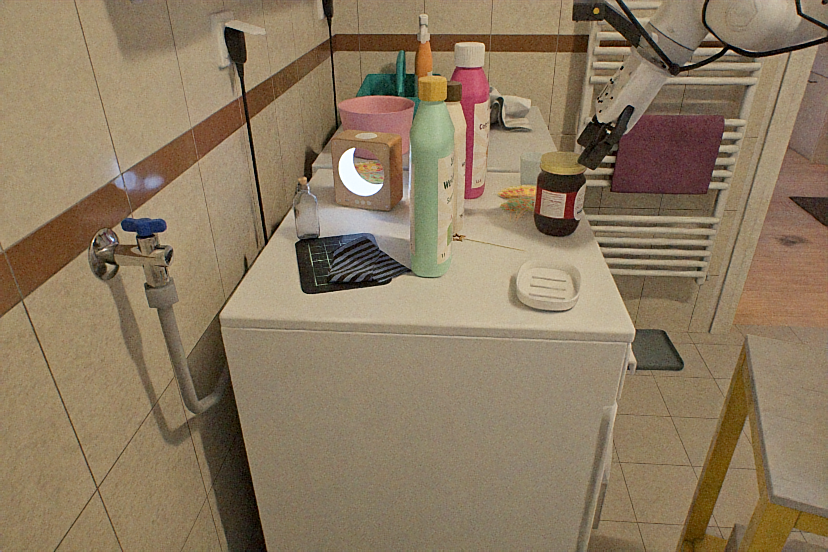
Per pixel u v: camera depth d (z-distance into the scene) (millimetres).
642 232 1939
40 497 568
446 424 853
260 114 1149
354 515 967
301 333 791
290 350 807
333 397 843
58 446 591
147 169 740
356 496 944
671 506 1532
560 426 839
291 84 1345
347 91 1871
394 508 951
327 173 1276
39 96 549
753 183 1916
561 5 1705
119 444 699
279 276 877
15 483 534
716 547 1181
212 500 977
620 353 769
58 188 579
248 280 867
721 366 2040
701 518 1170
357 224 1040
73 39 594
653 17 797
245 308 800
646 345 2144
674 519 1497
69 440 608
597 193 1977
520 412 831
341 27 1778
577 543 960
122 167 687
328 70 1711
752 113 1813
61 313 589
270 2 1187
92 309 639
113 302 678
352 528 983
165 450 812
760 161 1878
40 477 567
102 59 643
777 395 859
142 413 749
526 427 844
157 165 764
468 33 1760
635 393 1919
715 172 1824
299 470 924
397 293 832
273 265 908
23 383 540
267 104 1185
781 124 1817
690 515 1184
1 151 506
